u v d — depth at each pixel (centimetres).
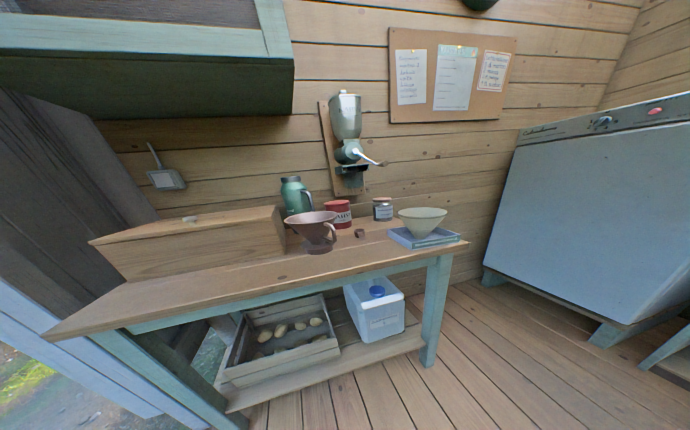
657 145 50.1
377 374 73.8
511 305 101.6
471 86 68.3
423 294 117.7
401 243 46.8
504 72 69.3
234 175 61.7
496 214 104.7
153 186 57.1
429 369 73.7
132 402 48.8
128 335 33.7
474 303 105.8
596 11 69.8
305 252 48.3
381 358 63.3
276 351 66.0
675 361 62.8
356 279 43.5
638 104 51.1
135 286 39.4
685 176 47.7
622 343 76.0
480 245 113.2
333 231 37.9
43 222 40.2
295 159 64.5
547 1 63.9
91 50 26.0
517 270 93.6
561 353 74.6
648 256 56.2
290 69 34.8
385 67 59.7
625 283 61.9
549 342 79.4
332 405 65.4
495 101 73.4
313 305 85.1
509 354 76.2
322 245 45.7
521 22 64.7
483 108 73.4
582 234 68.2
